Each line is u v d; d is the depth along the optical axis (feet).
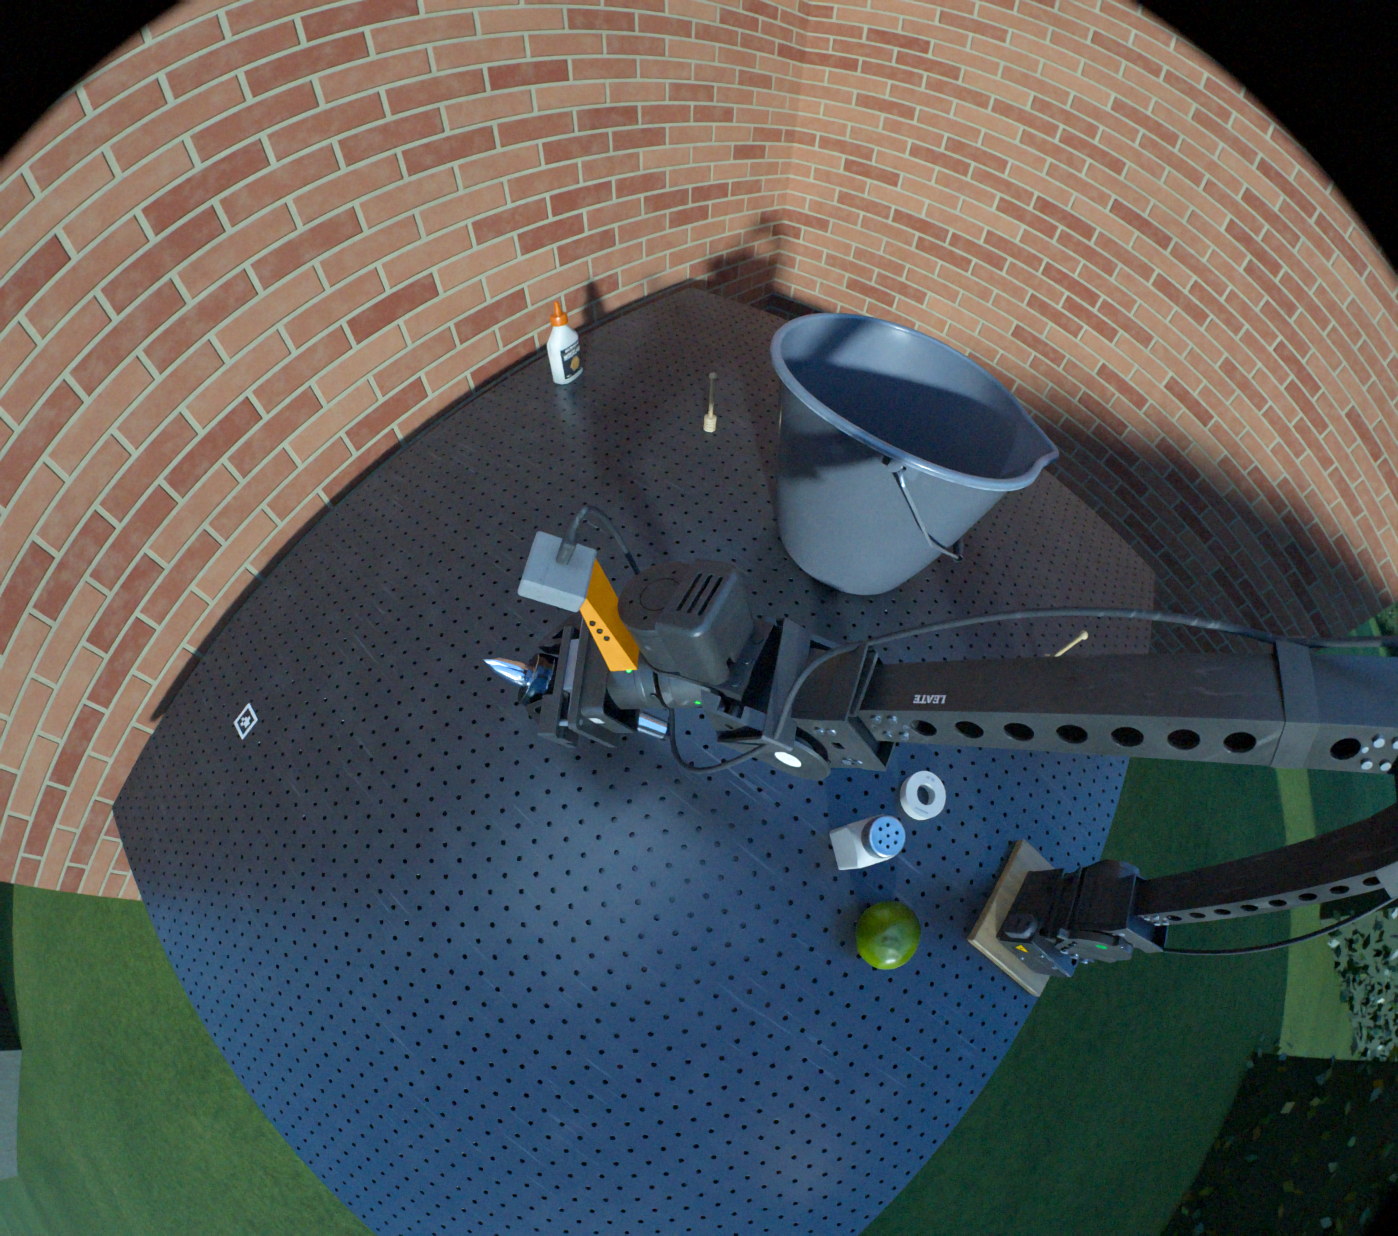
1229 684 0.317
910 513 1.286
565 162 1.701
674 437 2.269
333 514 2.192
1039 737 0.588
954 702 0.677
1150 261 1.300
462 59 0.669
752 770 1.728
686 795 1.704
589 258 2.556
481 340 2.525
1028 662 0.598
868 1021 1.438
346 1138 1.260
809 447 1.319
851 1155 1.267
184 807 1.682
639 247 2.756
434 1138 1.296
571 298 2.773
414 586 2.019
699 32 0.953
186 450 1.427
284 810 1.687
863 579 1.755
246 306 1.176
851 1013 1.451
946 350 1.317
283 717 1.818
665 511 2.099
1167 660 0.407
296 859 1.624
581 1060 1.420
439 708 1.816
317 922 1.548
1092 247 1.652
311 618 1.976
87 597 1.285
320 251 1.251
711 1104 1.365
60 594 1.112
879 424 1.770
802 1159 1.275
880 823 1.351
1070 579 2.025
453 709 1.814
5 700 0.937
